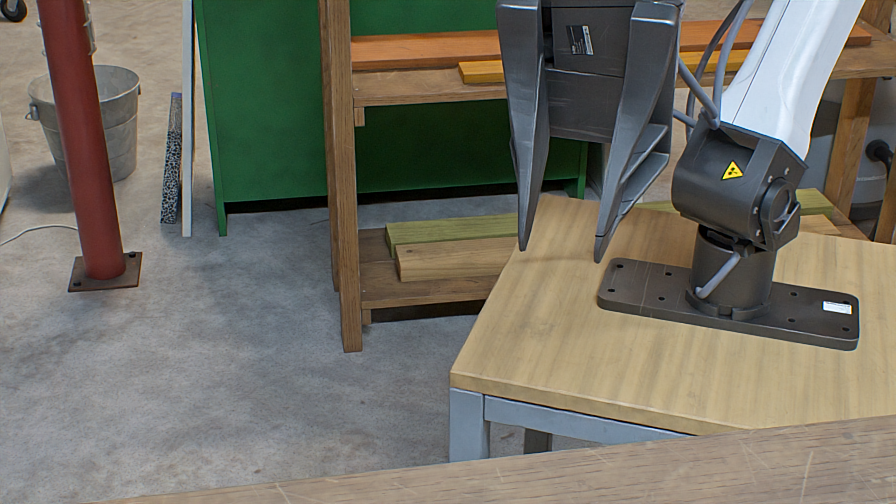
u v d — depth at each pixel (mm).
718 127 812
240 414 2063
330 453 1970
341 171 2032
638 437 788
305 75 2486
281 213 2752
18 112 3286
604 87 560
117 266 2460
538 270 932
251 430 2023
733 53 2128
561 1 522
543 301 890
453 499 630
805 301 876
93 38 2322
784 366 817
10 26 3960
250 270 2513
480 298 2226
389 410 2078
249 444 1989
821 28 780
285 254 2577
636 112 525
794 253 962
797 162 805
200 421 2044
